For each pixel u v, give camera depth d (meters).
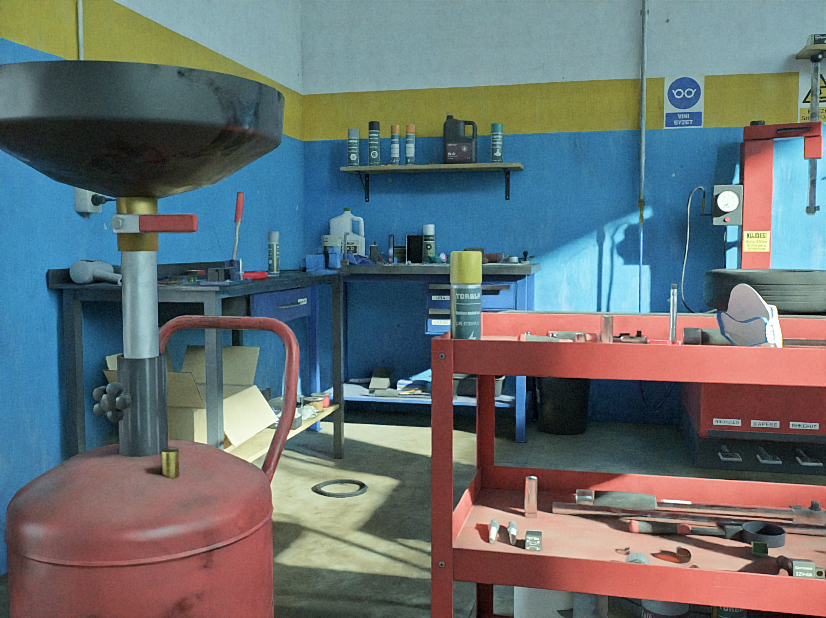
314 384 4.240
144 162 0.946
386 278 4.112
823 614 1.159
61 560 0.929
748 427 3.376
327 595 2.262
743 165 3.992
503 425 4.377
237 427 2.722
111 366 2.707
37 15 2.517
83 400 2.643
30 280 2.505
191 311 2.812
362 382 4.625
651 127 4.292
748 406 3.370
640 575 1.215
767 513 1.553
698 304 4.300
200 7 3.522
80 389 2.627
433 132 4.566
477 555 1.272
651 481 1.679
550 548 1.412
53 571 0.935
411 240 4.457
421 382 4.450
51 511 0.956
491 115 4.484
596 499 1.616
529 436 4.126
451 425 1.263
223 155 0.993
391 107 4.613
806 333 1.589
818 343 1.513
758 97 4.159
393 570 2.434
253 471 1.112
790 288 3.317
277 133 1.041
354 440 4.047
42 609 0.944
